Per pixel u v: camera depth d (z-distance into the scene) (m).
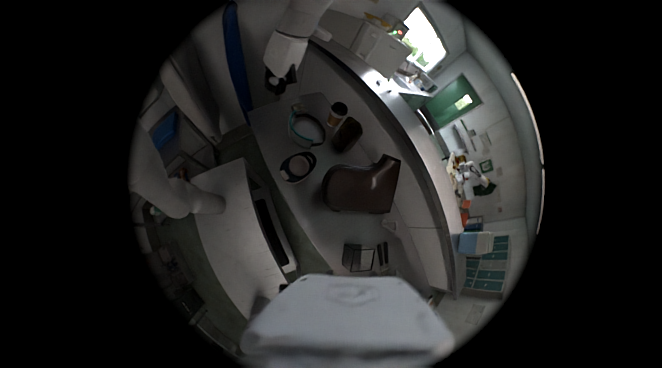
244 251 0.409
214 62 0.314
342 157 0.478
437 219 0.367
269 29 0.349
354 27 0.313
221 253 0.357
